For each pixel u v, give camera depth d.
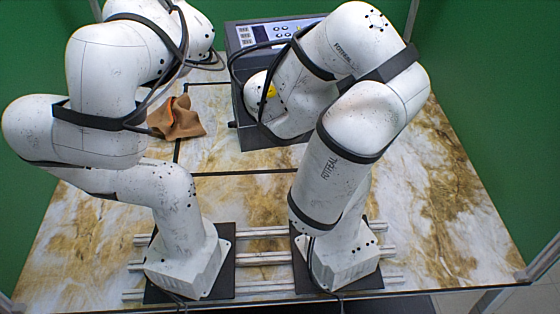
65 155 0.446
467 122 1.057
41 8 0.970
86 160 0.445
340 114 0.428
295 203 0.558
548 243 0.744
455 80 1.110
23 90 0.880
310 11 1.347
